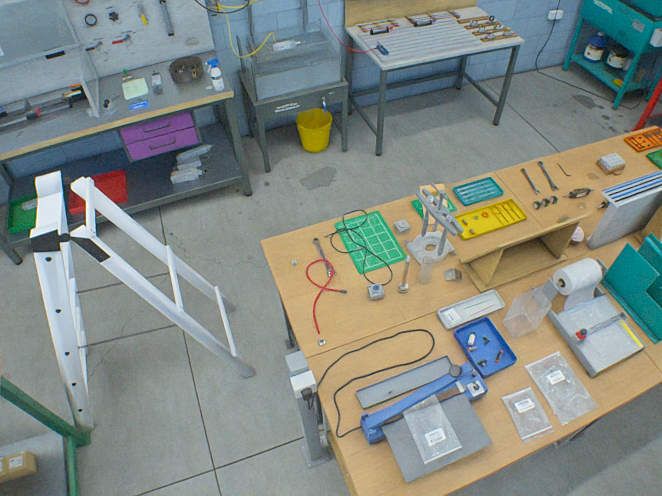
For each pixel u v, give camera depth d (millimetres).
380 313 1756
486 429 1465
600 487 2091
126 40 2780
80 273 3003
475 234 1968
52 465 2055
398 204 2116
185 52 2990
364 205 3338
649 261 1720
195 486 2162
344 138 3613
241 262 3035
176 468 2217
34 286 2940
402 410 1361
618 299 1755
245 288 2904
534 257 1892
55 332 1767
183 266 2302
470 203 2092
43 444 2118
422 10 3547
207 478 2187
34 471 2015
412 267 1889
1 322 2763
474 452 1420
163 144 2868
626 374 1561
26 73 2671
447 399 1461
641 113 4055
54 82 2787
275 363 2578
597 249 1926
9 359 2597
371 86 3983
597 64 4276
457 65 4142
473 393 1478
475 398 1500
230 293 2882
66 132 2521
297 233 2018
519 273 1842
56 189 1661
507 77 3552
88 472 2195
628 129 3893
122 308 2823
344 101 3347
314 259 1926
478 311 1745
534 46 4289
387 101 4178
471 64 4191
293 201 3379
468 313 1741
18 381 2508
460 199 2111
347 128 3548
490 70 4328
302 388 1391
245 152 3748
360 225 2029
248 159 3691
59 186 1656
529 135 3831
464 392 1482
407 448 1367
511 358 1616
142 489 2149
